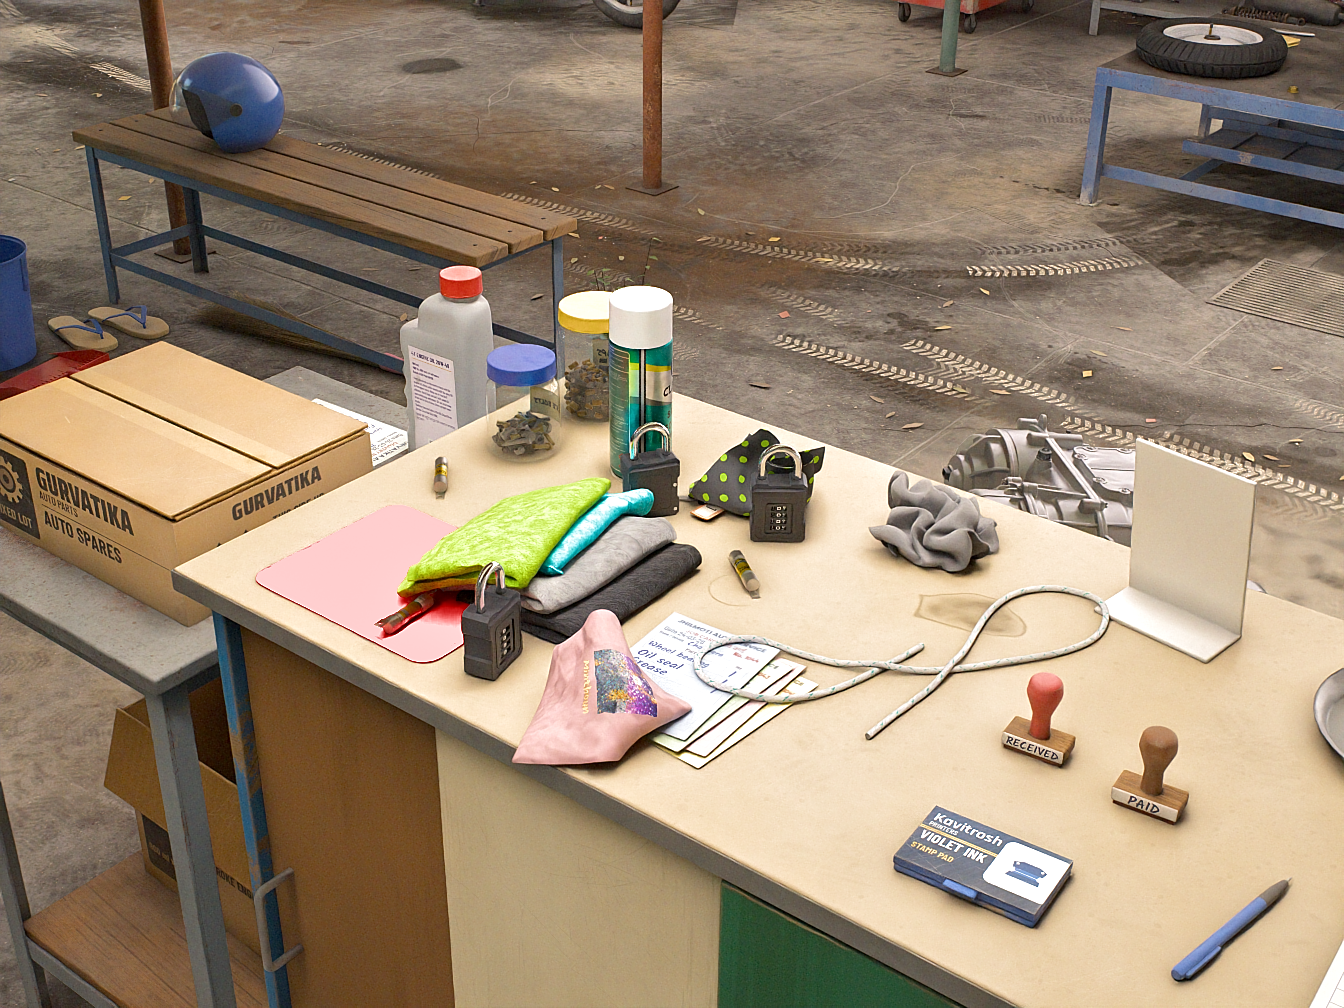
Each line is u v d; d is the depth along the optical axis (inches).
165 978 81.80
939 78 254.32
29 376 157.86
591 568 57.67
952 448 146.98
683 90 247.16
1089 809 48.76
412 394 78.02
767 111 237.97
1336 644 56.40
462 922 58.65
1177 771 50.34
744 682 53.60
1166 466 55.25
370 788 59.99
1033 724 50.56
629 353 63.09
